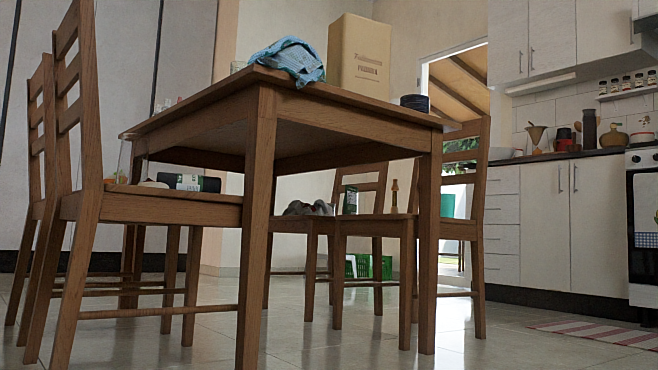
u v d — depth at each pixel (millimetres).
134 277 1932
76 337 1526
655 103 2897
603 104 3135
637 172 2336
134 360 1291
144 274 3778
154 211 1078
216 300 2514
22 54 3480
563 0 3083
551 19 3134
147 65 4036
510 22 3376
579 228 2615
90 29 1020
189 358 1338
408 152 1697
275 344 1561
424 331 1525
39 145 1583
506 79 3351
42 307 1231
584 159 2635
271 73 1153
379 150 1817
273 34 4328
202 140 2004
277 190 4249
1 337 1478
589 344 1810
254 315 1140
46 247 1255
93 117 1011
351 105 1372
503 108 3731
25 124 3464
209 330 1735
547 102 3442
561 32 3070
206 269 4040
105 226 3752
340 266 1881
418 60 4520
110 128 3822
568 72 3097
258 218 1160
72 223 3611
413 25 4612
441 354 1531
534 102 3522
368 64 1429
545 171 2804
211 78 4390
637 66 2942
